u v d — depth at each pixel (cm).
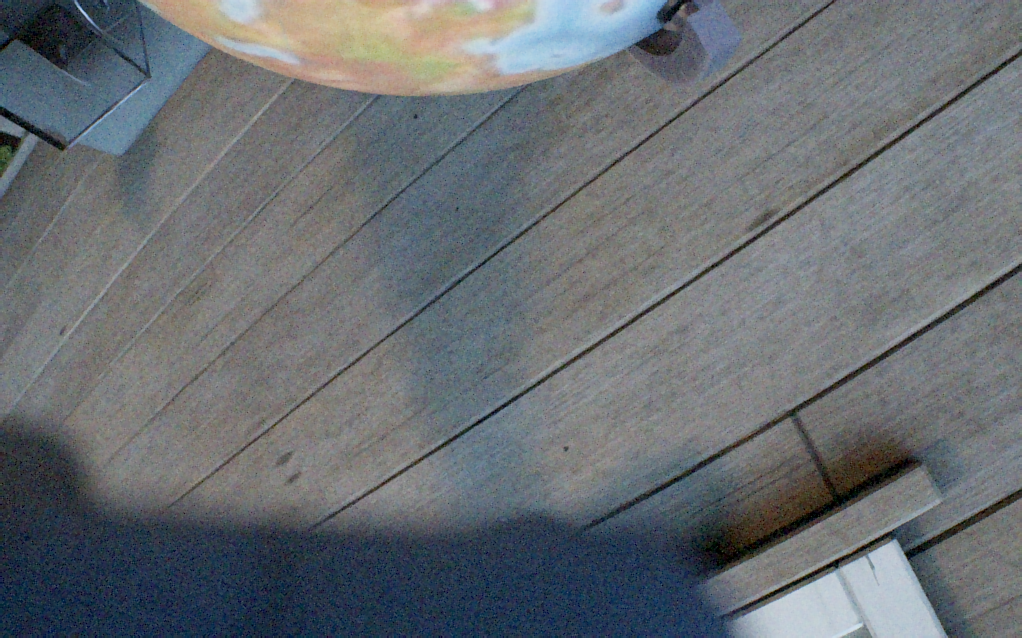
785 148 48.5
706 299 50.1
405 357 63.7
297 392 70.5
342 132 73.3
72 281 102.2
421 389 62.2
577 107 58.3
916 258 42.7
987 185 40.8
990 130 41.1
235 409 75.4
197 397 79.5
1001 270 39.8
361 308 67.6
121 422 88.3
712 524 47.2
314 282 71.7
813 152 47.4
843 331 44.7
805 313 46.2
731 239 49.7
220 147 85.0
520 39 13.8
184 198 88.1
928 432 40.9
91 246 100.3
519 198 59.9
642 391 51.6
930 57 43.7
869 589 39.0
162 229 89.6
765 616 42.0
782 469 45.4
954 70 42.7
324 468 67.0
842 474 43.3
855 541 39.3
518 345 57.7
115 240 96.2
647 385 51.4
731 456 47.3
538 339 56.8
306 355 70.6
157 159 93.3
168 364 84.0
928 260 42.3
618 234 54.5
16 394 108.5
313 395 69.4
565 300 56.1
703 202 51.2
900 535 40.8
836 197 46.1
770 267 47.9
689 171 52.2
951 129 42.5
